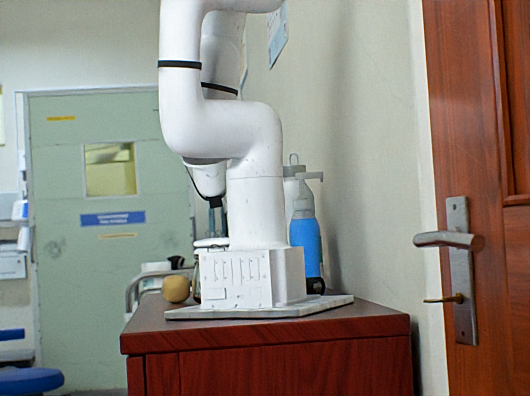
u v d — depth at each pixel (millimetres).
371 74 1328
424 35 1052
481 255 957
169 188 4821
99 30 6196
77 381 4729
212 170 1407
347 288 1621
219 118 1215
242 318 1186
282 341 1101
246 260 1198
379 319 1113
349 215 1562
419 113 1104
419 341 1142
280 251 1204
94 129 4799
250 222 1241
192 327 1105
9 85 6122
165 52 1198
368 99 1358
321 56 1757
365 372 1113
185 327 1110
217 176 1414
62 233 4758
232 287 1208
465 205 974
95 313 4754
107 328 4756
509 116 922
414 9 1109
